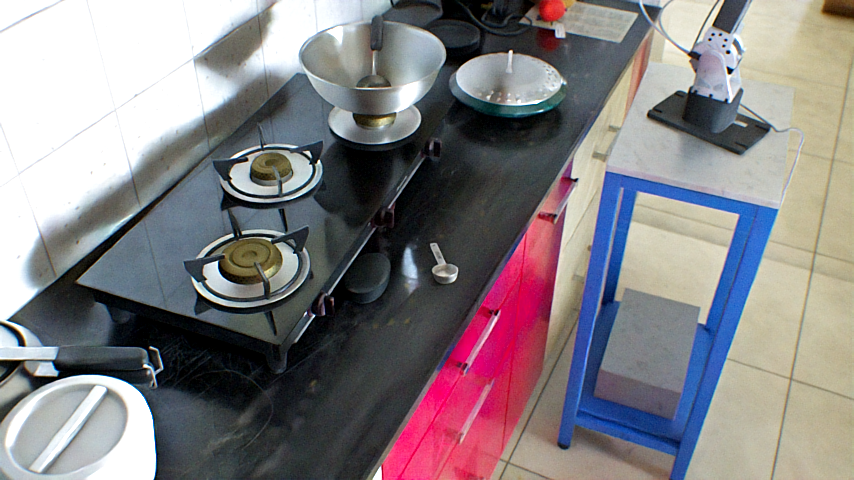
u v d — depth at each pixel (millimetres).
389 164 1427
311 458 1074
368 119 1489
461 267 1361
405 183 1468
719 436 2165
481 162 1594
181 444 1089
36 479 926
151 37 1373
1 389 1049
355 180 1390
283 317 1142
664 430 1992
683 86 1811
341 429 1109
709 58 1577
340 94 1375
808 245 2762
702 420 1881
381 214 1344
